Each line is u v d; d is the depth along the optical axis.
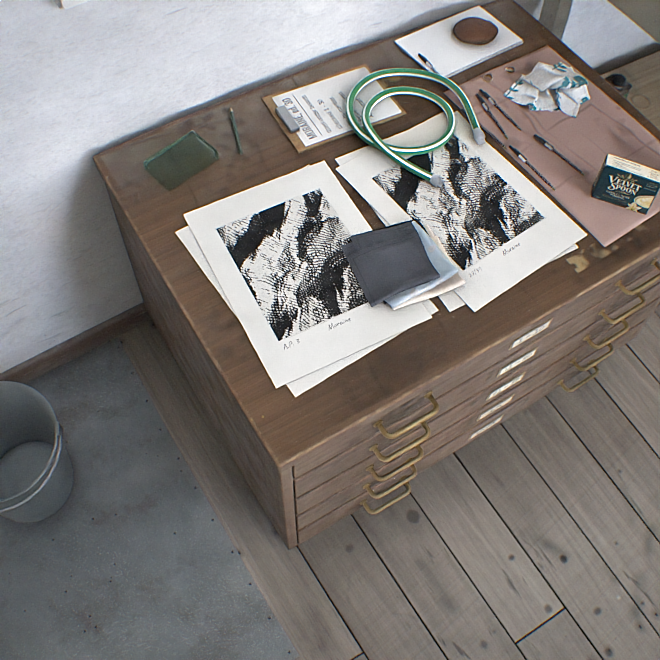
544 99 1.532
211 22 1.371
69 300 1.763
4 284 1.598
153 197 1.383
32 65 1.228
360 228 1.354
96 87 1.342
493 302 1.290
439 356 1.237
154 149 1.441
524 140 1.476
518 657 1.588
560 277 1.320
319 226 1.354
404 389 1.207
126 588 1.639
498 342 1.255
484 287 1.301
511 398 1.632
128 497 1.742
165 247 1.328
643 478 1.796
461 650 1.595
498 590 1.661
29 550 1.670
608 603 1.647
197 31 1.370
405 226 1.348
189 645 1.584
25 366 1.837
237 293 1.281
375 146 1.440
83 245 1.648
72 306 1.786
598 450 1.830
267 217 1.361
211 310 1.268
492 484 1.783
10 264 1.563
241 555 1.687
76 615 1.604
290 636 1.602
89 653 1.565
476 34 1.580
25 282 1.631
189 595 1.638
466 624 1.623
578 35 2.049
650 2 1.495
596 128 1.502
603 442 1.840
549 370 1.637
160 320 1.725
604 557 1.700
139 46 1.324
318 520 1.550
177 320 1.452
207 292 1.285
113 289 1.825
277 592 1.648
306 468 1.250
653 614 1.634
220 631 1.602
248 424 1.260
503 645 1.601
